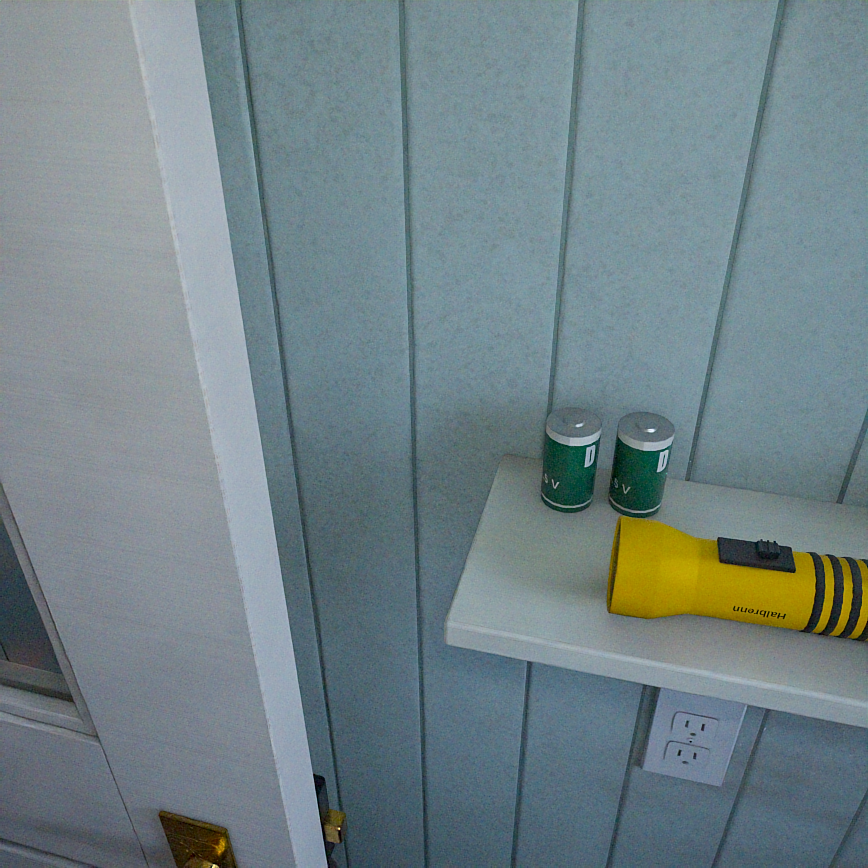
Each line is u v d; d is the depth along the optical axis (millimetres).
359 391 596
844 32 401
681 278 490
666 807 767
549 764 777
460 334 550
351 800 902
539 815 826
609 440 564
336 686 796
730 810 748
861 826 713
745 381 515
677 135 447
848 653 441
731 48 418
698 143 447
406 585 694
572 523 528
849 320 477
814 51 409
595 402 551
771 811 732
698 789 741
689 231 474
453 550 658
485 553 507
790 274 472
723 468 553
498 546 512
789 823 735
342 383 597
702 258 480
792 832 741
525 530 523
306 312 571
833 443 522
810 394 508
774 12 405
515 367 553
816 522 527
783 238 462
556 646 449
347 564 698
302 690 814
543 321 529
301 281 559
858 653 441
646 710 702
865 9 394
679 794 752
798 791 709
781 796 718
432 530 652
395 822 904
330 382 599
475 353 555
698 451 551
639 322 512
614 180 469
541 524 528
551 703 728
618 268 497
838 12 397
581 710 723
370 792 883
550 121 461
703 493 552
